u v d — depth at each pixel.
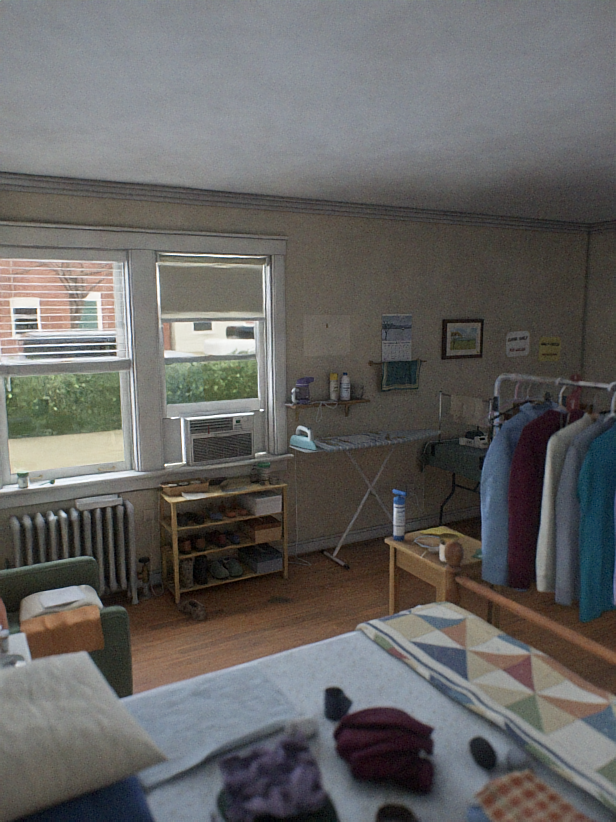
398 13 1.688
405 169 3.540
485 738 1.818
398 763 1.651
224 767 1.515
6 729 1.461
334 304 4.694
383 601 4.043
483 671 2.123
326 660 2.237
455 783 1.652
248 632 3.665
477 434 5.014
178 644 3.539
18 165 3.368
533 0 1.624
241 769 1.524
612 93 2.326
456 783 1.652
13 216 3.620
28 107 2.428
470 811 1.456
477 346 5.386
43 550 3.723
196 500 4.008
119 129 2.727
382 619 2.490
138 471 4.149
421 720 1.903
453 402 4.972
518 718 1.867
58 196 3.718
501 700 1.964
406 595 4.126
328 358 4.727
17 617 2.950
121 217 3.901
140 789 1.514
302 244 4.509
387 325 4.937
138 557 4.221
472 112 2.535
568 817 1.372
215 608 3.967
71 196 3.752
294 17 1.706
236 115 2.548
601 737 1.790
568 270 5.826
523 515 2.475
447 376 5.297
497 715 1.865
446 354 5.236
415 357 5.113
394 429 5.102
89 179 3.733
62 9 1.651
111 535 3.903
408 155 3.223
